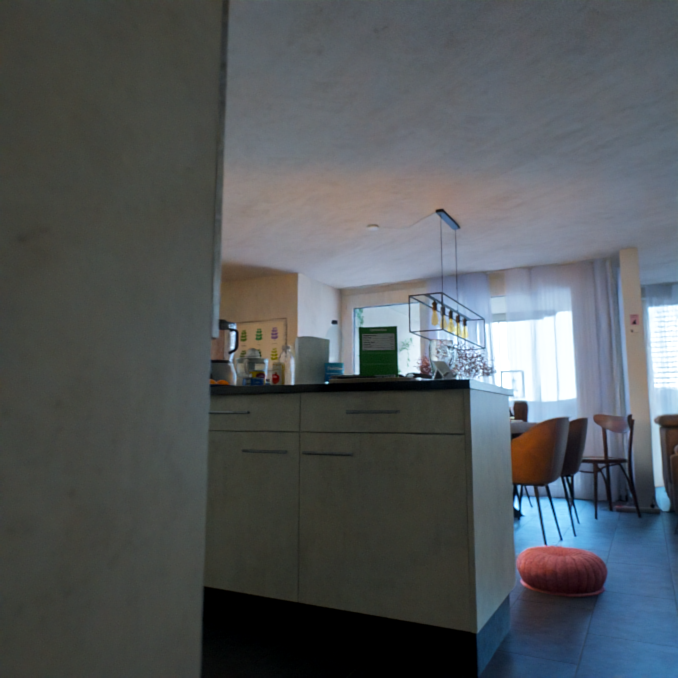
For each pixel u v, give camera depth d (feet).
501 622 6.741
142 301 2.085
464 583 5.718
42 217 1.752
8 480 1.606
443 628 5.961
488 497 6.313
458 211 14.987
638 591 8.673
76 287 1.843
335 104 9.916
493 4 7.514
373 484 6.298
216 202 2.490
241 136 11.044
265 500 6.912
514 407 15.739
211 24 2.543
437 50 8.457
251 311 21.991
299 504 6.712
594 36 8.134
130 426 1.999
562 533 13.138
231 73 9.032
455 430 5.954
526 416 15.615
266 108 10.048
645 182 13.123
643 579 9.329
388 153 11.736
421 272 21.184
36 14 1.777
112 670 1.868
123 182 2.042
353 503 6.379
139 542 2.001
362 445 6.417
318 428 6.702
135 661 1.952
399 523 6.106
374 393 6.430
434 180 13.053
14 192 1.677
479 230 16.483
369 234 16.863
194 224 2.360
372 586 6.155
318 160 12.060
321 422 6.694
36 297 1.717
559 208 14.754
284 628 6.812
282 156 11.880
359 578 6.235
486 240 17.397
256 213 15.166
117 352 1.970
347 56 8.603
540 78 9.142
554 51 8.470
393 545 6.105
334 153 11.742
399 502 6.135
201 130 2.437
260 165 12.303
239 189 13.587
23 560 1.629
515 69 8.910
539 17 7.754
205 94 2.475
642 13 7.667
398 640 6.163
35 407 1.692
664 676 5.783
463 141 11.222
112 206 1.992
